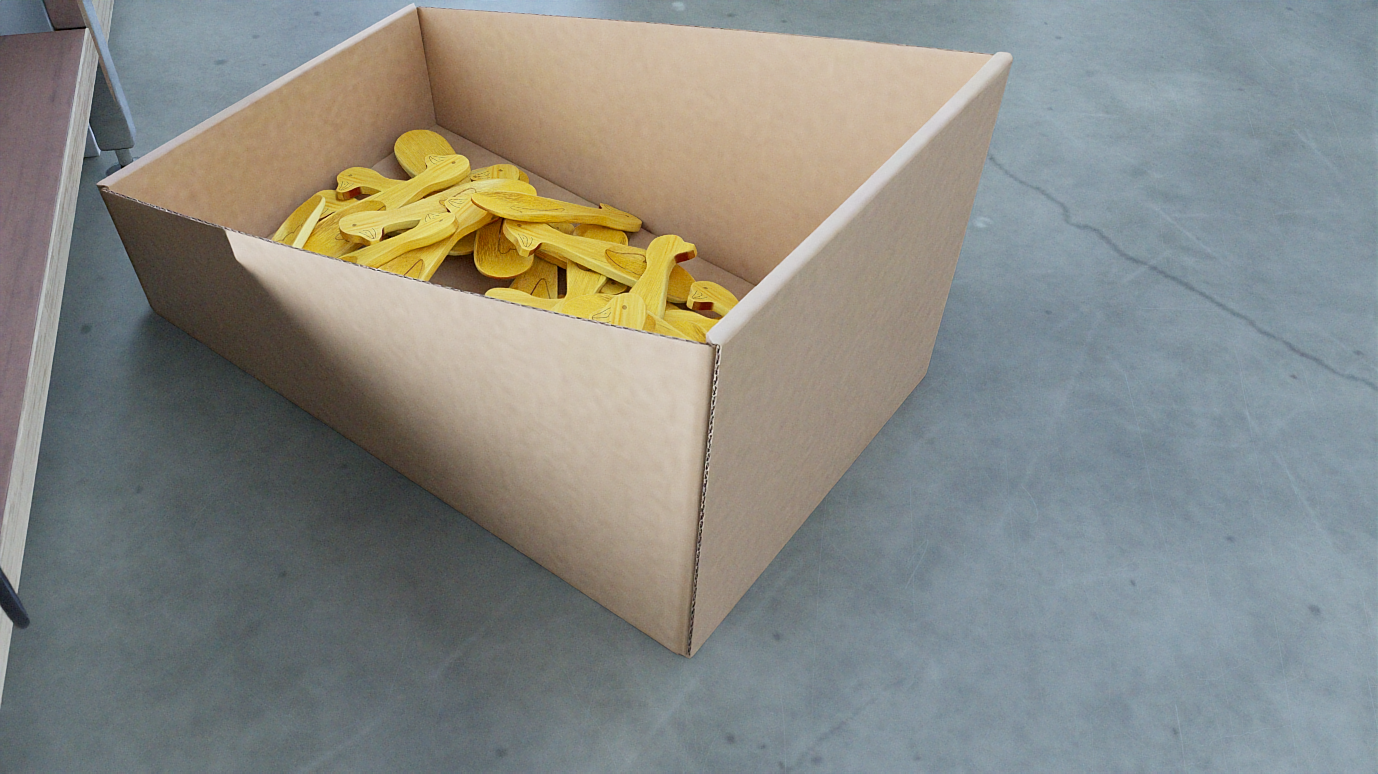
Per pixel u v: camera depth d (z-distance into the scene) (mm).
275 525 722
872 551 725
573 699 655
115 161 938
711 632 681
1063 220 934
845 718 653
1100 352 842
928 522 741
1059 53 1087
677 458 561
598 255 831
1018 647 686
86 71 804
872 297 639
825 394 651
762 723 650
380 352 661
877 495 753
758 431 588
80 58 802
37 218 697
